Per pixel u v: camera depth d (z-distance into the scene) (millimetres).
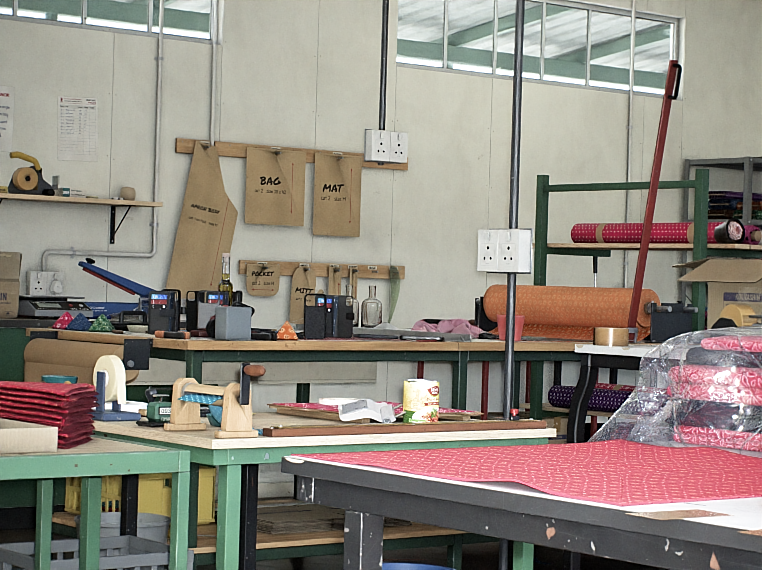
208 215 9359
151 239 9197
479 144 10475
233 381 6821
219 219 9400
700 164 11532
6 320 8039
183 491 3539
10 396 3656
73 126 8922
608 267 11106
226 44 9440
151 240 9197
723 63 11680
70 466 3392
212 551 6206
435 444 3915
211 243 9373
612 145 11106
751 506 1814
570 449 2377
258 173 9537
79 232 8954
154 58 9187
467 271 10439
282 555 6381
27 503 8141
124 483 4833
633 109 11207
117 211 9078
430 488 1977
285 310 9693
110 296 9063
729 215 11351
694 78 11523
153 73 9185
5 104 8704
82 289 8970
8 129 8716
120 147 9081
